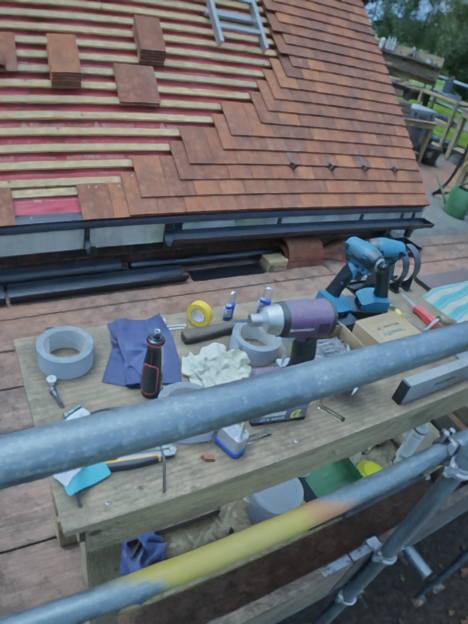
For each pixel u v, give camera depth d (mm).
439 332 665
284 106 3055
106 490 705
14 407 1772
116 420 435
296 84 3148
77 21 2553
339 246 3325
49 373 868
